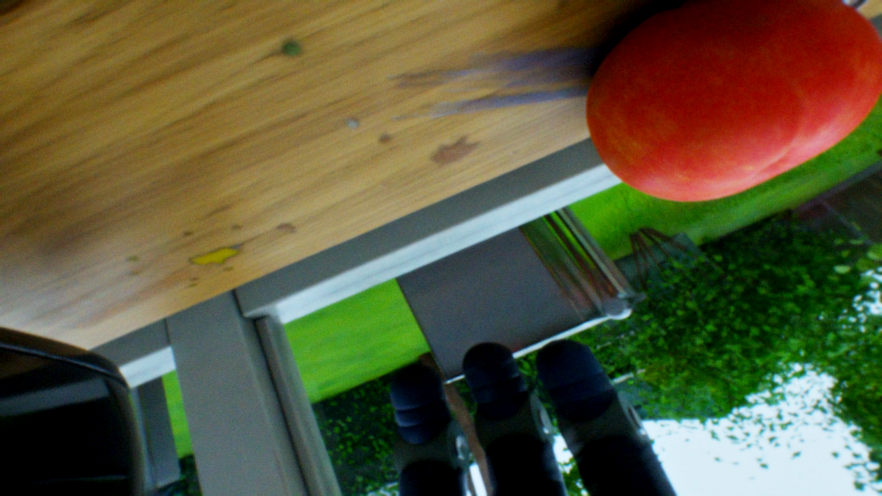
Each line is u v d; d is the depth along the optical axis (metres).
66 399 0.130
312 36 0.107
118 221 0.144
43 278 0.158
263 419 0.266
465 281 1.138
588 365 0.074
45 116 0.100
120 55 0.094
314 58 0.114
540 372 0.078
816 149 0.132
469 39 0.128
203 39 0.098
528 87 0.162
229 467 0.259
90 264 0.161
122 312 0.206
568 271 1.195
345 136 0.148
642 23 0.141
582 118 0.200
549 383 0.076
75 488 0.120
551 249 1.211
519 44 0.138
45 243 0.141
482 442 0.081
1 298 0.159
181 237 0.167
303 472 0.267
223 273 0.208
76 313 0.191
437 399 0.084
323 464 0.297
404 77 0.132
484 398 0.083
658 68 0.126
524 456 0.075
